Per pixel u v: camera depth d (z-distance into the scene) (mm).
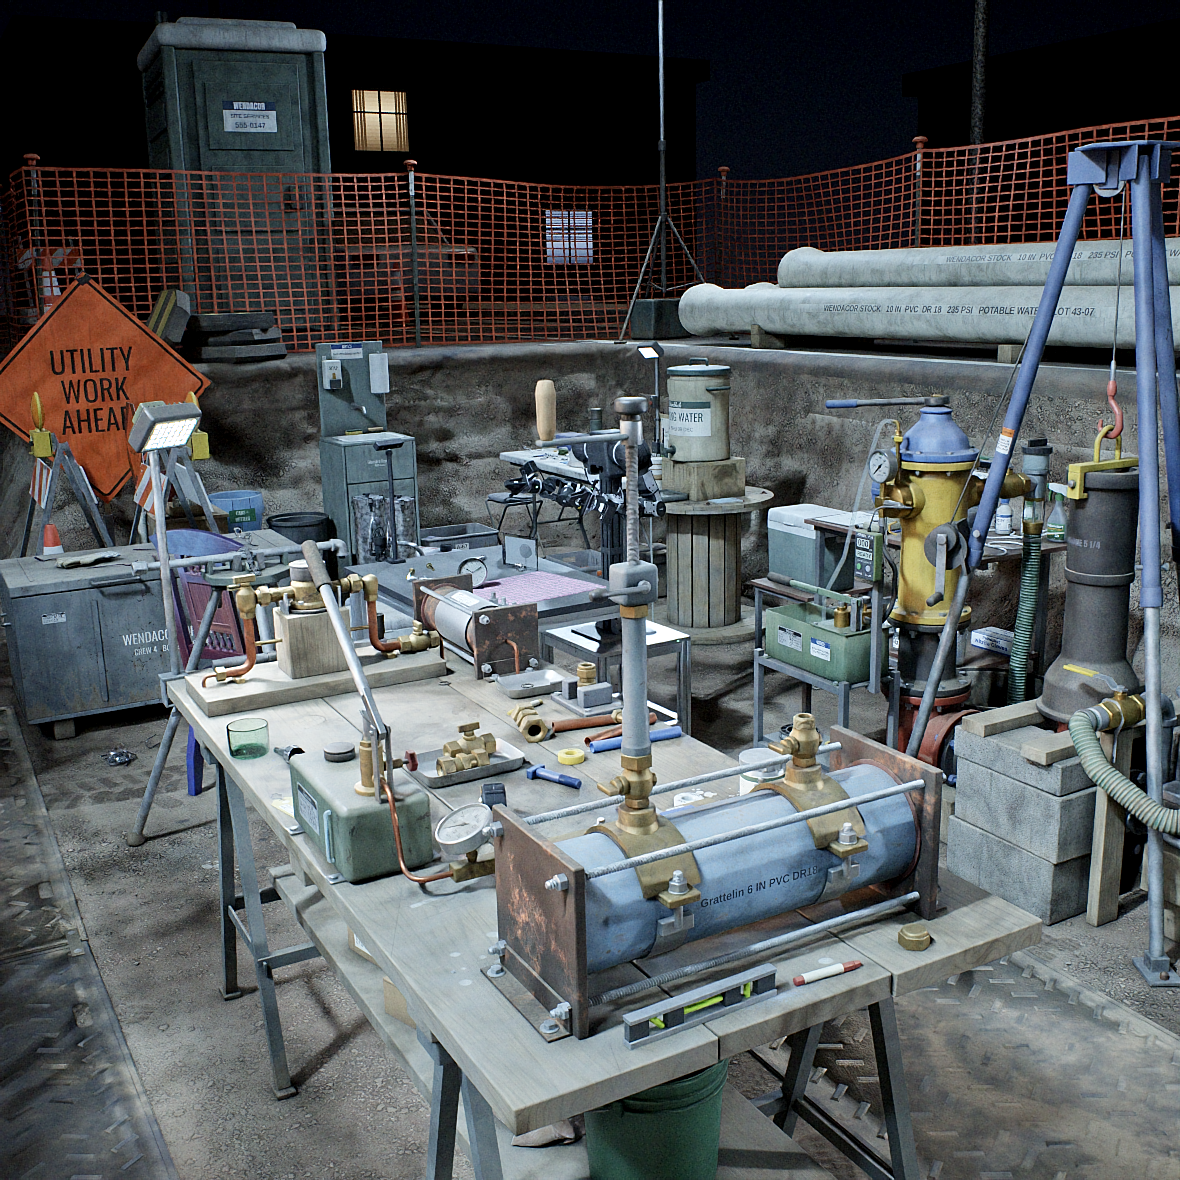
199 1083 2953
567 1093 1498
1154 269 3532
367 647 3233
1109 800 3470
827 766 4247
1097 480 3517
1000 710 3796
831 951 1796
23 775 4876
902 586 4265
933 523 4132
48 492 6395
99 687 5289
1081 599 3635
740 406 7856
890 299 7068
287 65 8838
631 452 1596
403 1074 2975
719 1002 1659
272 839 4272
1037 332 3596
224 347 8100
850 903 1932
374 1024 2607
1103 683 3628
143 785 4768
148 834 4334
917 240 8418
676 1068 1574
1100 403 5575
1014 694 4582
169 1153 2704
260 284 8741
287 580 5594
